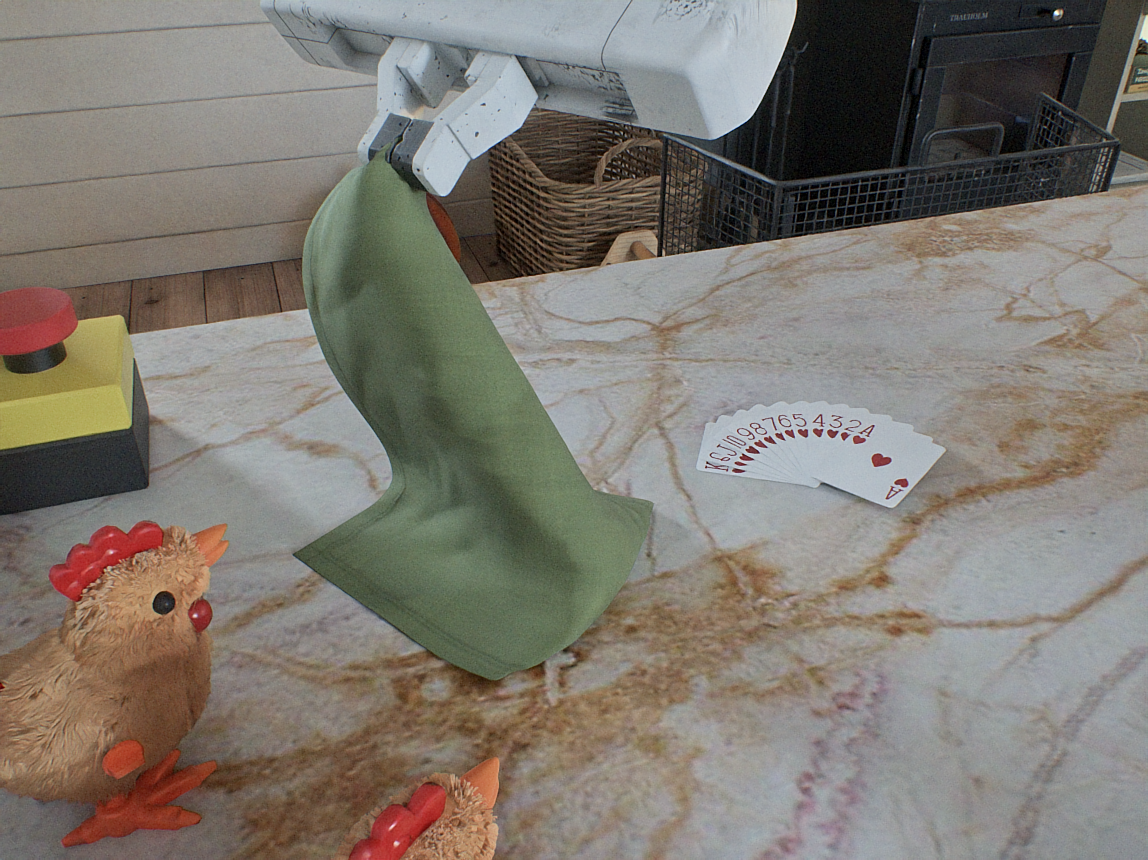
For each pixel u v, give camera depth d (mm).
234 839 303
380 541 415
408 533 417
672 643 369
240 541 416
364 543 414
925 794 316
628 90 312
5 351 408
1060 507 436
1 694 274
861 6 1959
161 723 290
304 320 578
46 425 414
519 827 306
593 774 322
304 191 2253
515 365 357
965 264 642
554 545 360
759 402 506
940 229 689
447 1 337
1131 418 494
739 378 525
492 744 332
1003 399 509
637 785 319
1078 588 394
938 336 563
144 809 305
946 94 2281
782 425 480
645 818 309
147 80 2033
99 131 2055
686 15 295
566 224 1847
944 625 377
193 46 2027
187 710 298
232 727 337
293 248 2314
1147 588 394
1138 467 460
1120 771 323
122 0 1945
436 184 332
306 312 586
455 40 334
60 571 273
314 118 2176
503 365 350
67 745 275
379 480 451
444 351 346
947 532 422
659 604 386
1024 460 465
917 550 412
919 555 410
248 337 561
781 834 304
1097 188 1252
